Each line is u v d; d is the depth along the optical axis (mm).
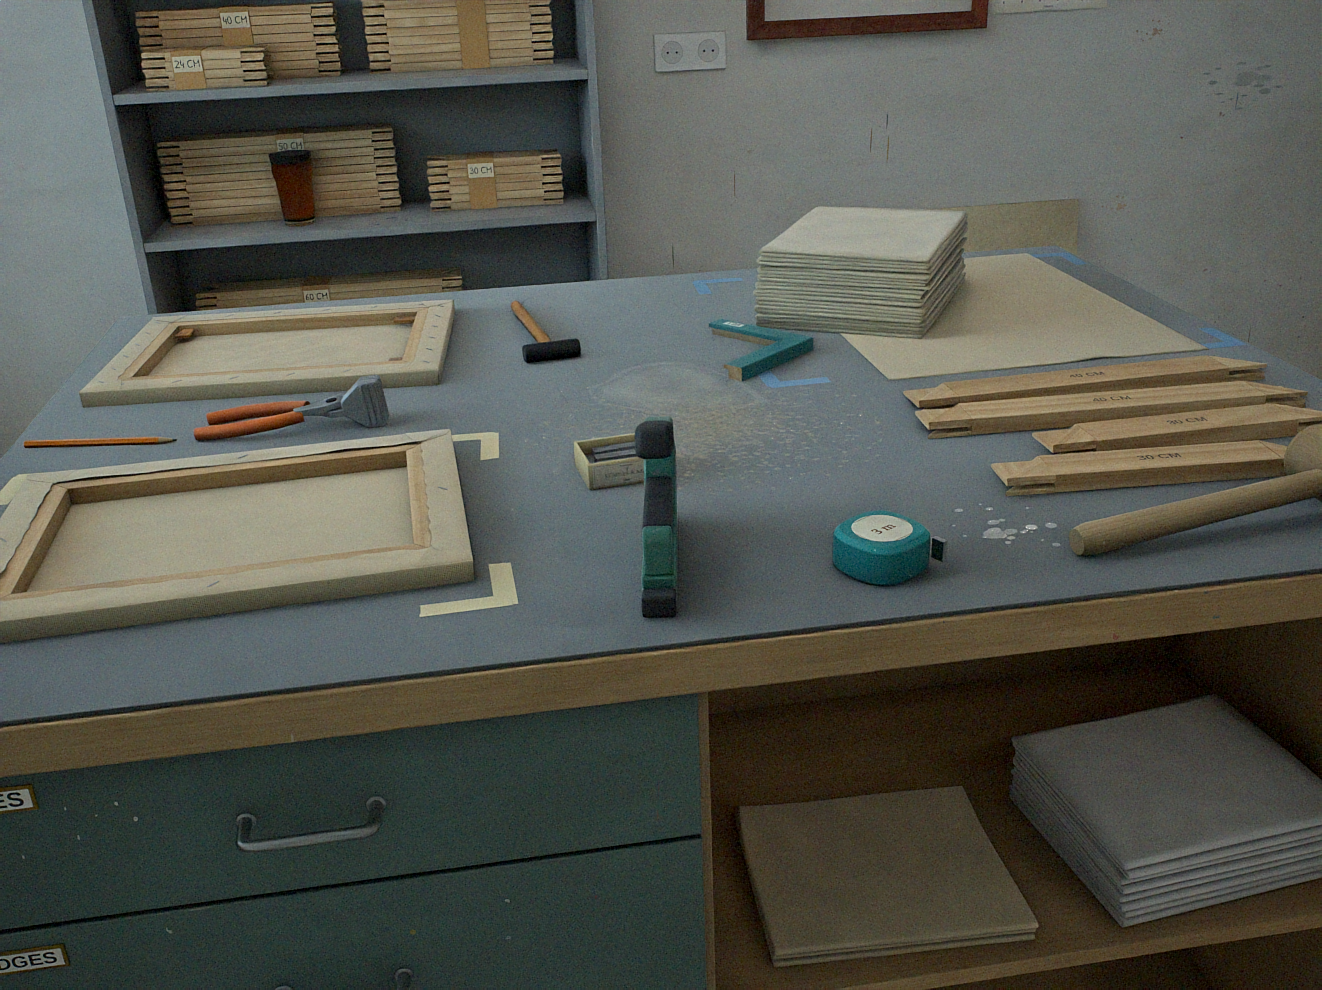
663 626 941
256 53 2581
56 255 2915
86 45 2751
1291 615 995
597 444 1220
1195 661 1599
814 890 1256
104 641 950
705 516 1112
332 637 943
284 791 946
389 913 1008
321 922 1001
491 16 2740
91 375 1537
